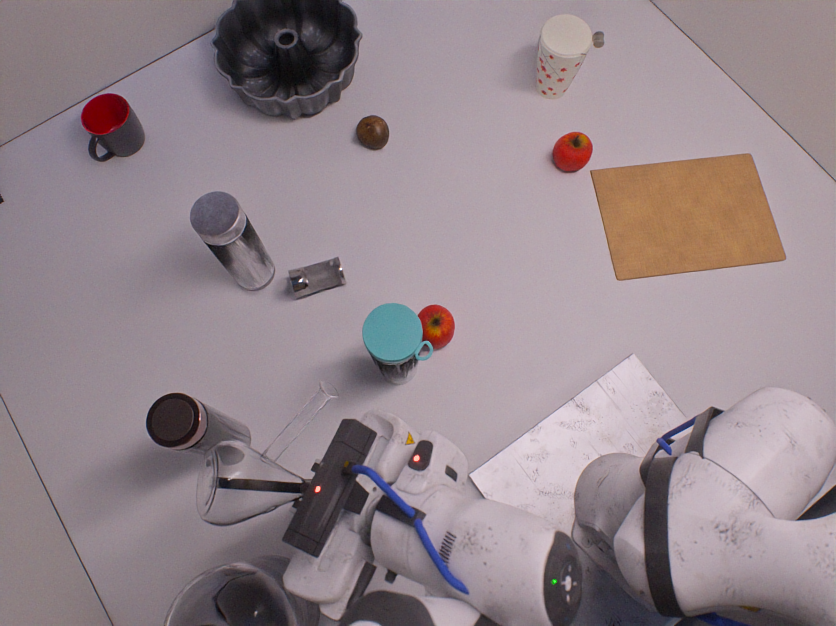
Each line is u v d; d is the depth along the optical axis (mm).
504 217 1074
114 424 965
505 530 487
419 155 1113
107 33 1075
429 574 522
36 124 1137
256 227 1070
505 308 1022
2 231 1072
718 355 994
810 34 977
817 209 1076
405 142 1122
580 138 1053
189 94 1158
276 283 1038
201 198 844
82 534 914
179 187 1096
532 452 937
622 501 744
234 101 1152
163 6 1099
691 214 1069
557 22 1034
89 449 953
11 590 723
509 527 489
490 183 1095
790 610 487
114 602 885
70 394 981
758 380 981
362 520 601
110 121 1116
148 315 1021
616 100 1148
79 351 1003
